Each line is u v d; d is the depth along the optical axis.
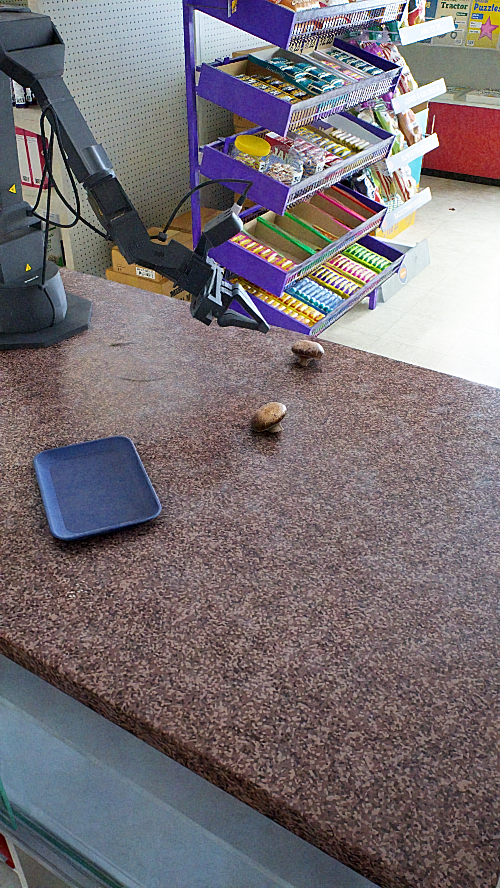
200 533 0.803
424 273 3.904
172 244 1.018
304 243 3.044
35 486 0.869
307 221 3.194
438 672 0.655
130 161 3.390
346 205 3.357
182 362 1.113
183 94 3.558
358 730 0.608
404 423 0.979
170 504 0.842
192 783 0.867
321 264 2.940
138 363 1.110
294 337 1.180
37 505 0.841
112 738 0.914
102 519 0.815
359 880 0.780
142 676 0.651
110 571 0.756
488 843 0.534
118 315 1.245
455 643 0.681
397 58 3.253
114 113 3.215
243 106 2.429
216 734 0.605
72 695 0.668
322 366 1.103
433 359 3.140
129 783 0.875
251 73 2.591
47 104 0.943
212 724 0.612
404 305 3.580
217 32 3.629
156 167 3.554
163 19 3.291
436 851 0.529
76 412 1.000
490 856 0.526
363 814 0.551
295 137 2.888
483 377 3.017
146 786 0.864
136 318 1.236
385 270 3.197
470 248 4.203
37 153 3.099
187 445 0.937
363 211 3.327
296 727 0.610
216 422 0.980
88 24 2.949
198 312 0.988
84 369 1.095
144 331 1.197
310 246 3.037
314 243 3.051
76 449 0.913
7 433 0.959
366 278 3.140
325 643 0.681
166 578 0.748
